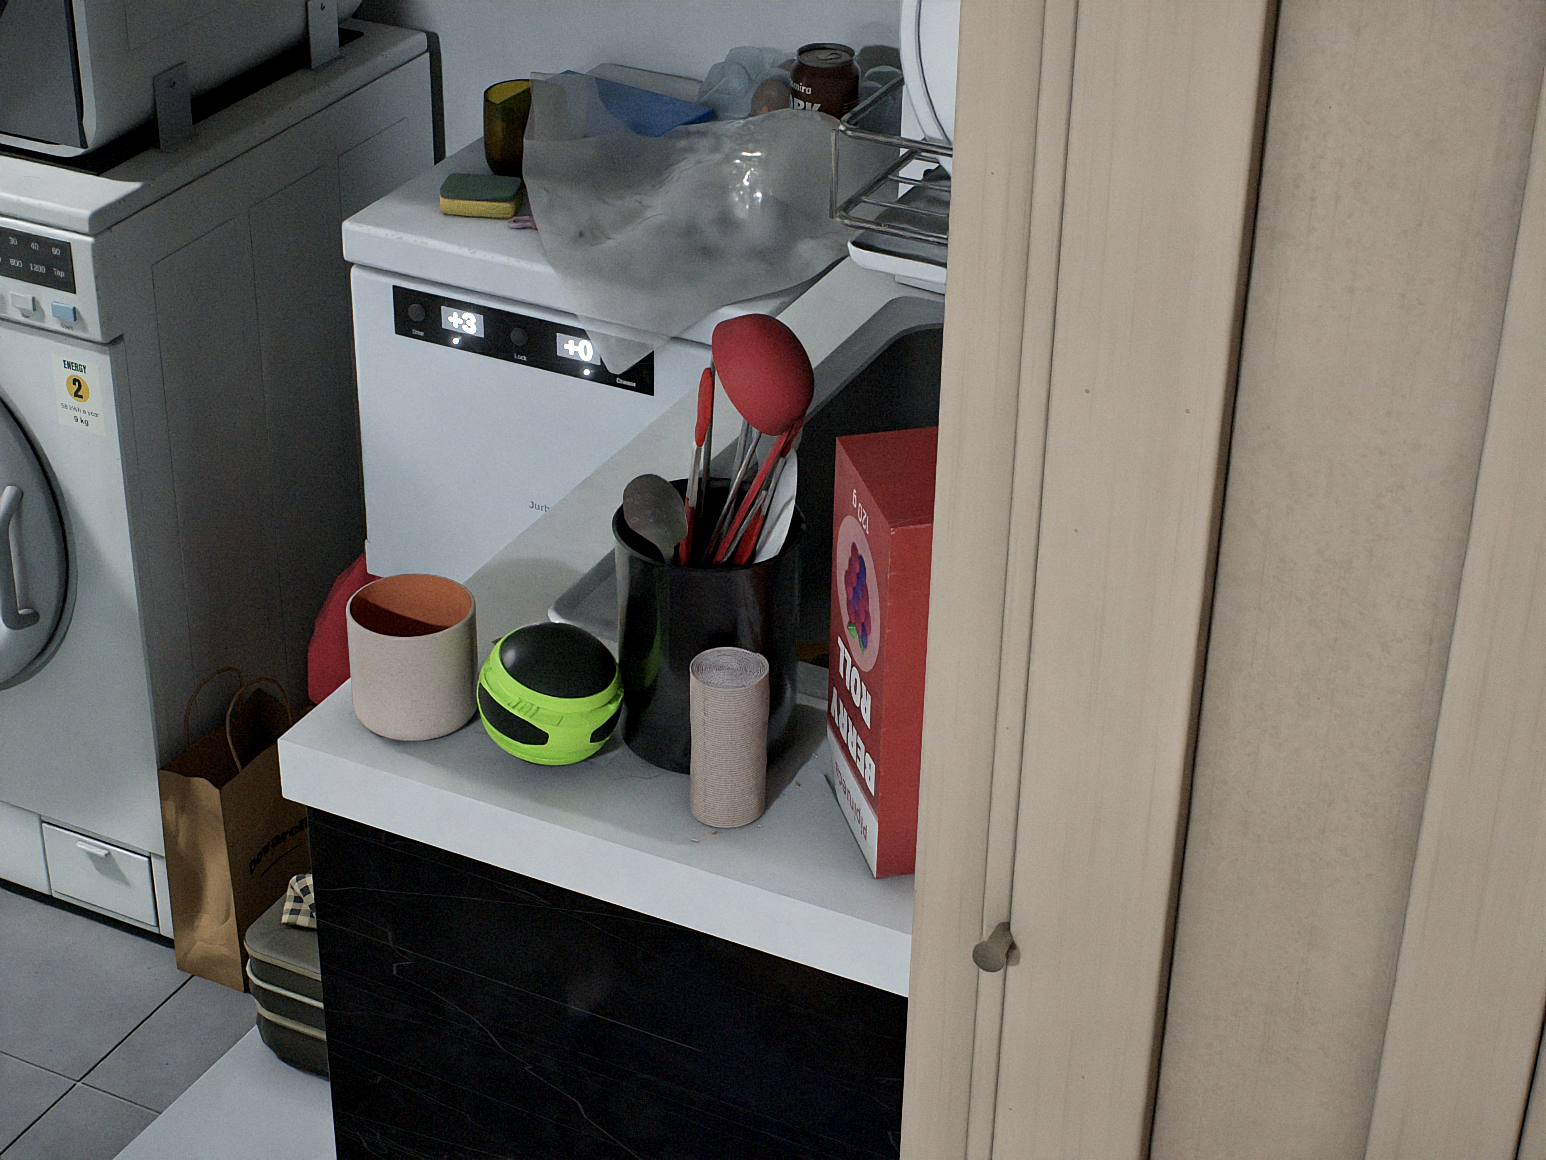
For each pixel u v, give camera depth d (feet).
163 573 8.937
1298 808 3.024
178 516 8.932
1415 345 2.715
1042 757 3.097
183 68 8.581
